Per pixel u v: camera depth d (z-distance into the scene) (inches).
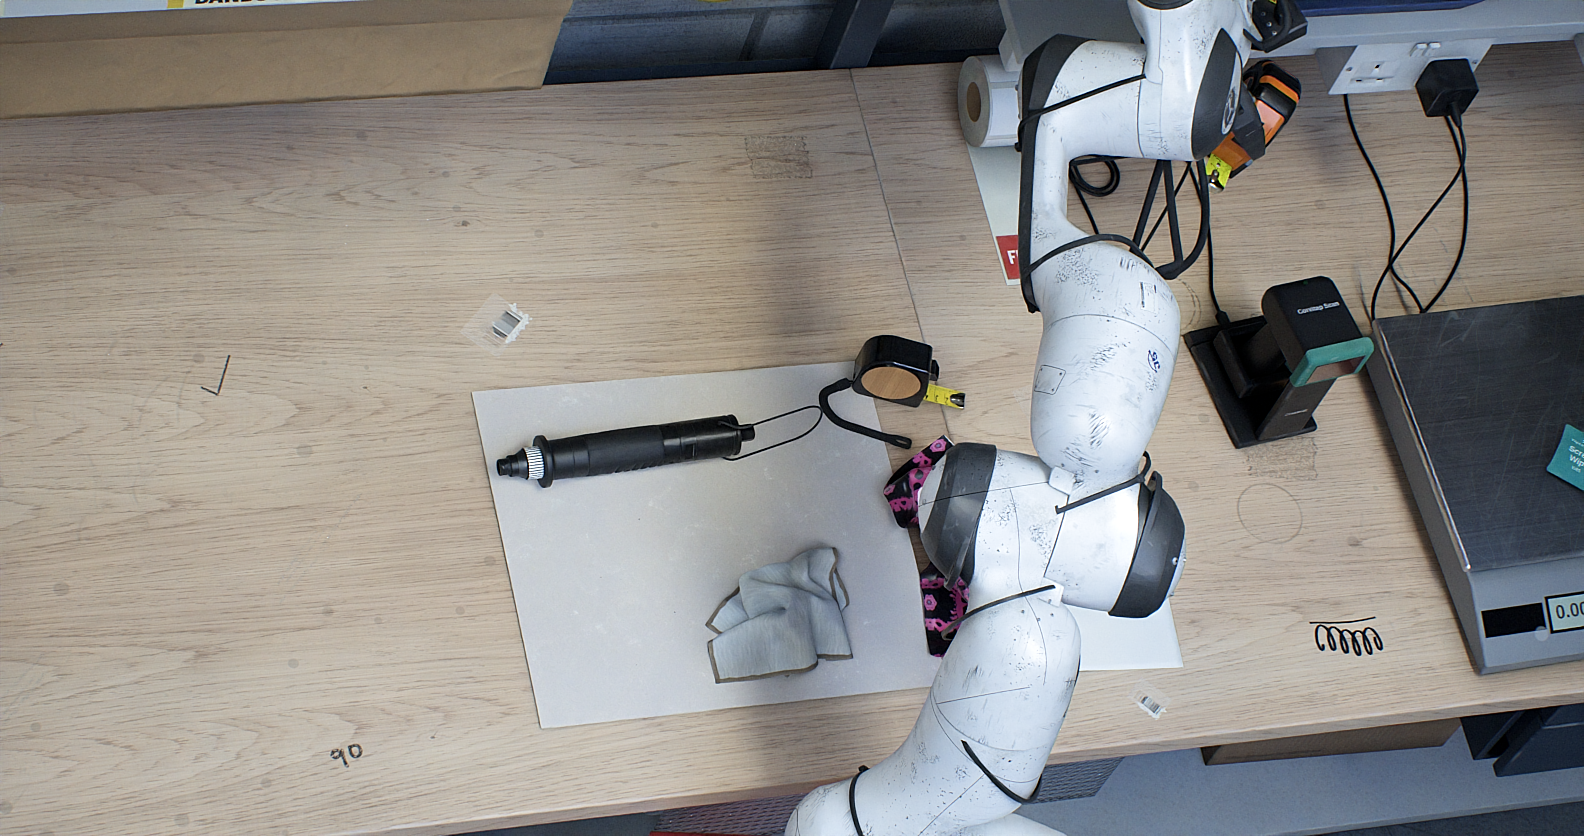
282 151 141.15
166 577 131.36
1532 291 151.39
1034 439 118.71
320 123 142.15
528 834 159.98
